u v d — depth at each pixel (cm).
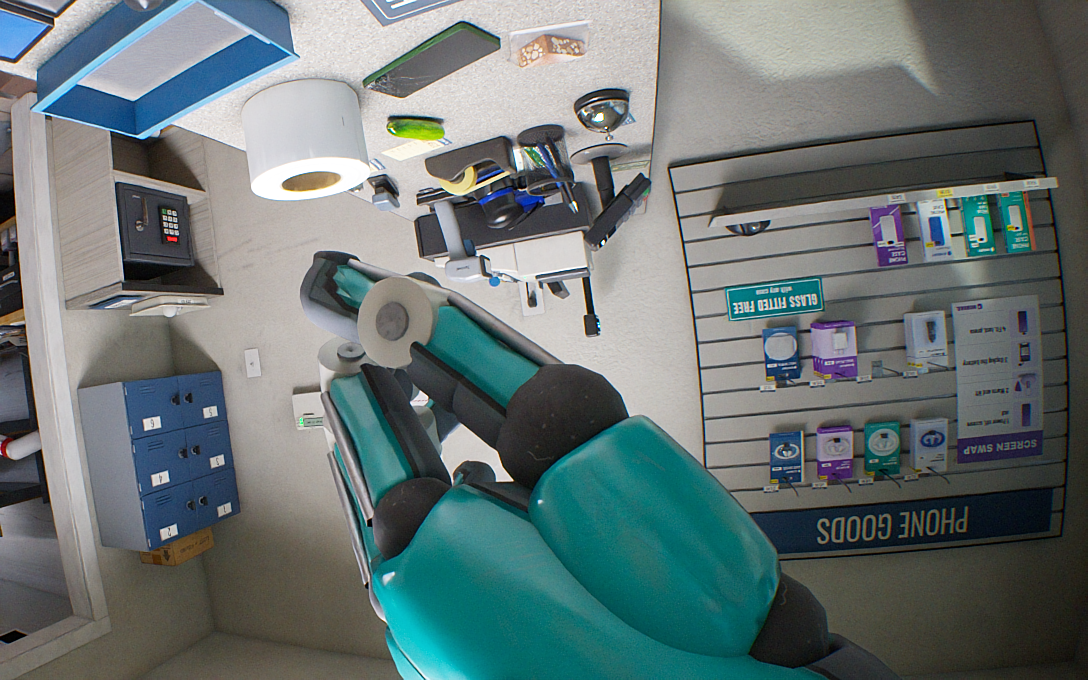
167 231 220.6
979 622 98.4
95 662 210.3
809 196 121.8
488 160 92.7
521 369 5.9
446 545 5.6
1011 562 92.8
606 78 65.4
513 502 5.6
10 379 345.5
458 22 52.5
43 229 207.0
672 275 149.8
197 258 246.4
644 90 68.6
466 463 11.6
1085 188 70.3
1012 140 81.9
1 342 289.2
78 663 203.7
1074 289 77.0
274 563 244.5
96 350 227.4
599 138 88.7
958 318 99.7
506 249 129.6
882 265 108.0
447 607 5.4
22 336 291.5
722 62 130.3
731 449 143.3
